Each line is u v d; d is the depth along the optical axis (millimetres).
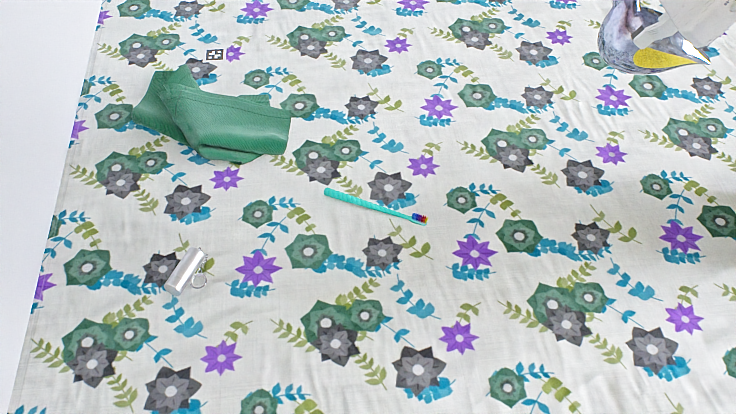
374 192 1119
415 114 1235
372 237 1062
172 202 1099
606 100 1268
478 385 913
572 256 1046
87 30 1320
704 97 1277
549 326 970
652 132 1217
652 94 1280
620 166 1165
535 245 1058
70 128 1187
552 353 944
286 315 974
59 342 942
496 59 1336
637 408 897
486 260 1039
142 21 1392
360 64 1319
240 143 1133
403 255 1042
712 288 1015
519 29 1396
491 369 928
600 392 910
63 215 1079
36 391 897
